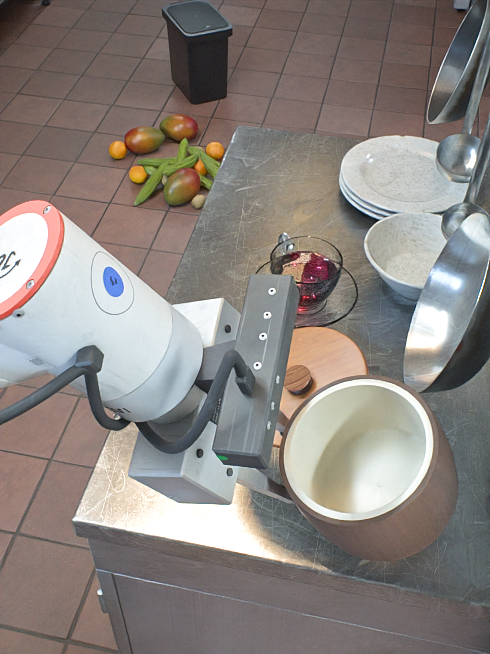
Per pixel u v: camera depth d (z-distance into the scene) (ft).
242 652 3.036
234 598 2.699
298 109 10.022
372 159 3.824
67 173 8.995
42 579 5.482
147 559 2.628
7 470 6.119
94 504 2.560
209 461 1.692
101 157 9.221
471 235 2.456
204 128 9.693
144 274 7.758
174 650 3.179
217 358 1.595
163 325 1.525
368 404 2.091
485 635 2.489
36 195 8.679
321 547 2.457
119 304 1.422
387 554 1.945
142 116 9.878
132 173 8.710
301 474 2.025
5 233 1.415
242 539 2.474
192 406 1.665
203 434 1.683
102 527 2.507
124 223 8.333
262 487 1.973
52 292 1.307
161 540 2.480
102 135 9.557
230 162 3.970
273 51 11.158
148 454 1.684
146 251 8.010
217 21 9.588
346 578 2.393
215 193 3.781
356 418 2.148
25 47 11.188
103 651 5.133
